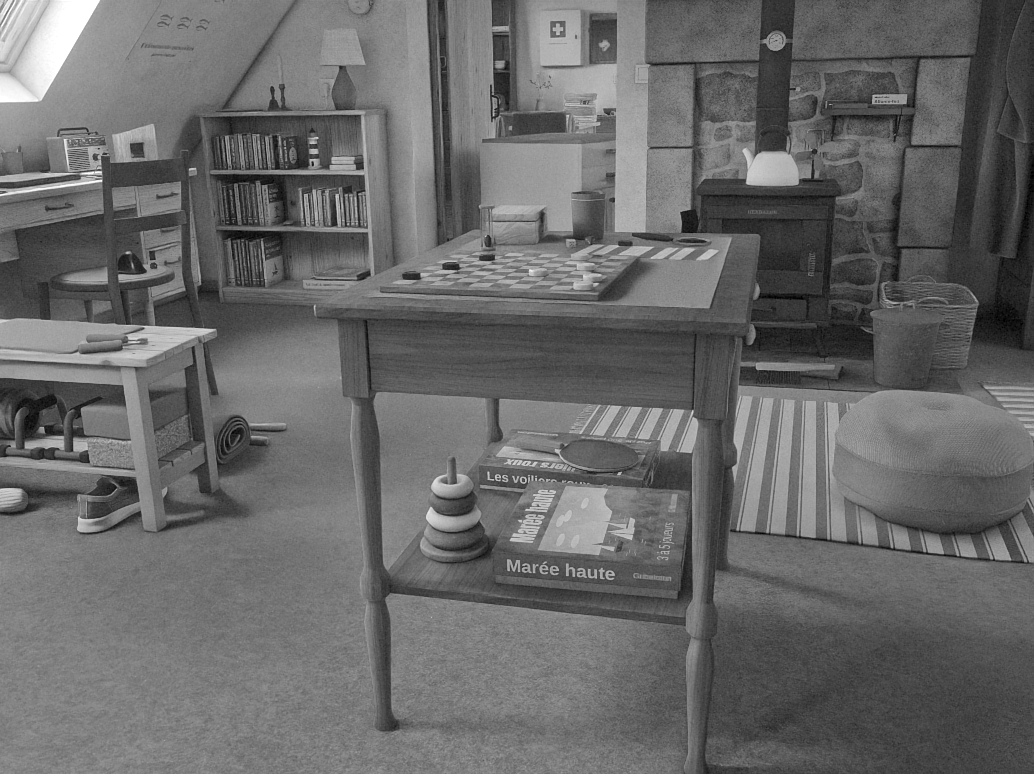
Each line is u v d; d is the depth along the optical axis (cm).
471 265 162.5
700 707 148.1
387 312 138.9
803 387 346.3
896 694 171.5
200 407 257.3
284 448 297.3
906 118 403.9
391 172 496.8
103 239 381.4
